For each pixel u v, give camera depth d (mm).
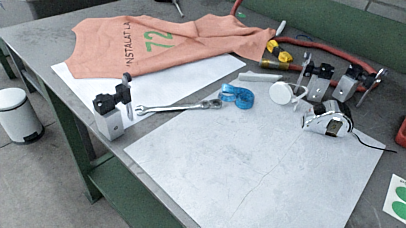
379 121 566
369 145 505
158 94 563
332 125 485
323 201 406
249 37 759
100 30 744
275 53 726
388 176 458
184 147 460
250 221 372
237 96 554
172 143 464
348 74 576
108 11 847
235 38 753
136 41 715
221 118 522
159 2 941
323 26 815
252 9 961
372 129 545
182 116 516
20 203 1243
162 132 481
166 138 471
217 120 517
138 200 1076
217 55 704
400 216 402
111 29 754
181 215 373
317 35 841
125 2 914
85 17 801
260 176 430
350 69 568
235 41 744
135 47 692
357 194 421
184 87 589
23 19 941
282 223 374
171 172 420
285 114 549
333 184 431
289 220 379
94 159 1459
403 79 703
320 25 820
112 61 635
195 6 944
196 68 649
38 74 578
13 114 1358
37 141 1514
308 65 550
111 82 579
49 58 626
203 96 573
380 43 731
